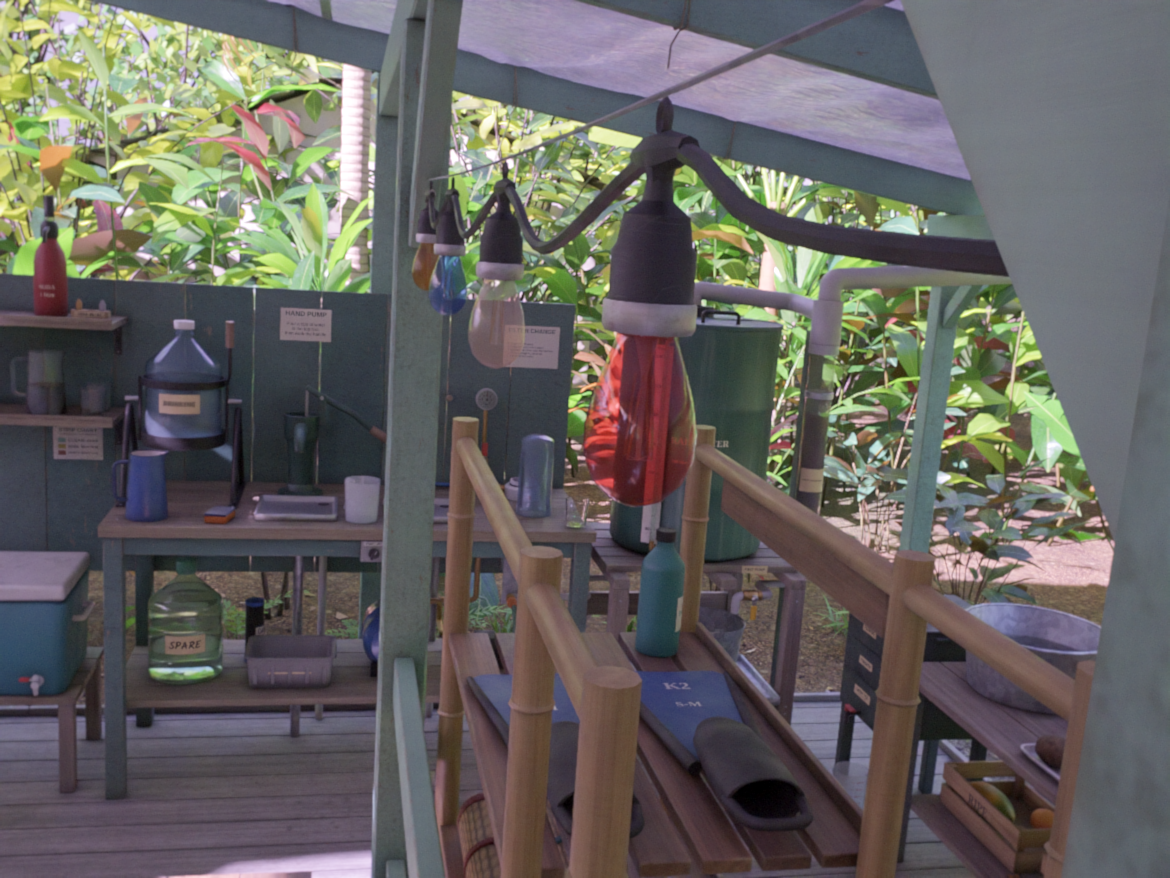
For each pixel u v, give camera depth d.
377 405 4.043
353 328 3.975
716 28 2.227
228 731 4.044
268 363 3.942
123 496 3.588
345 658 3.995
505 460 4.185
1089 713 0.129
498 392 4.119
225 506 3.538
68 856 3.216
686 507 1.915
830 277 3.787
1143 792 0.120
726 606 4.413
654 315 0.472
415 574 2.143
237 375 3.930
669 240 0.471
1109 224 0.162
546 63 3.347
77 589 3.608
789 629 3.822
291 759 3.871
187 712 4.165
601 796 0.806
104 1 3.705
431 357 2.071
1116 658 0.125
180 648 3.649
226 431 3.725
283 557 4.083
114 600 3.414
